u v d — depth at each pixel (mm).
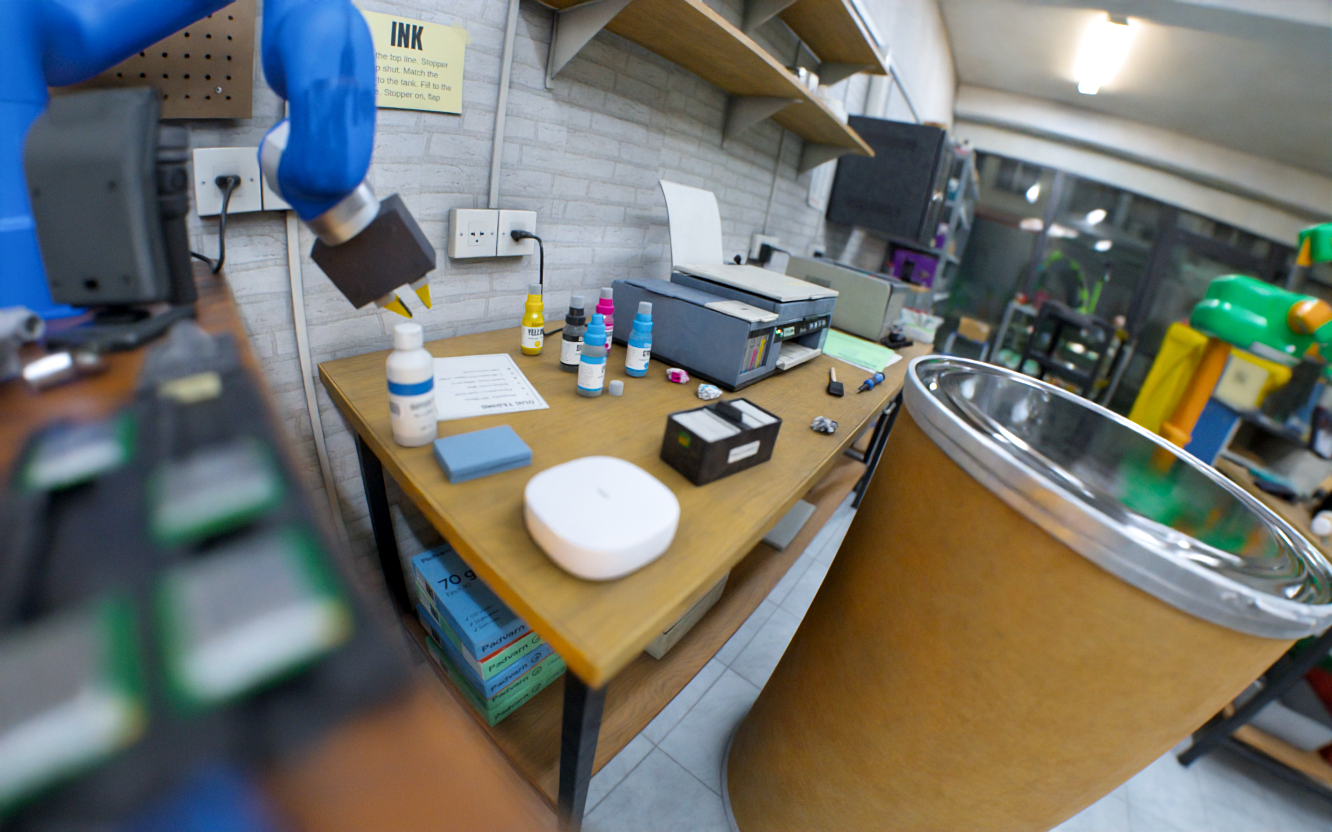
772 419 542
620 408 636
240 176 427
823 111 1059
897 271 3076
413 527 910
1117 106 2469
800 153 1541
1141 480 335
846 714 496
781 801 601
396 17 489
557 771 645
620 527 353
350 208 361
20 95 157
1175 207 2626
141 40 244
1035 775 311
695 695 1015
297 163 283
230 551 96
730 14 973
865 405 802
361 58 274
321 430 672
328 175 298
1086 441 412
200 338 170
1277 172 1835
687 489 483
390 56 513
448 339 790
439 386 610
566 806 550
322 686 74
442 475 437
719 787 808
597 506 370
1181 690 224
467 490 423
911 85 2309
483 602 652
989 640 339
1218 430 1738
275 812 52
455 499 408
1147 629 234
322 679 75
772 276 987
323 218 352
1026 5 1860
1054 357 2861
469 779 68
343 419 706
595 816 726
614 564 340
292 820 52
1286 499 819
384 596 908
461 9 551
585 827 703
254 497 107
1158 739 248
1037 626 302
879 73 1326
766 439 534
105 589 66
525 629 662
